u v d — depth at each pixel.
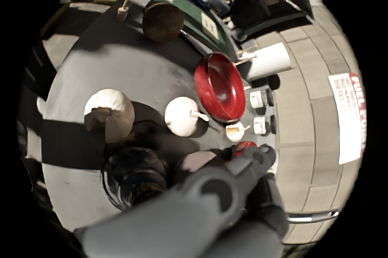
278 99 0.433
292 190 0.269
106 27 0.095
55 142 0.051
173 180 0.110
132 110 0.101
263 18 0.486
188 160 0.124
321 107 0.233
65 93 0.065
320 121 0.235
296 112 0.348
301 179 0.254
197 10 0.245
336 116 0.153
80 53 0.074
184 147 0.176
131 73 0.129
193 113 0.136
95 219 0.058
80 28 0.428
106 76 0.105
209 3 0.406
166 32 0.117
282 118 0.405
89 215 0.055
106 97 0.078
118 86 0.117
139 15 0.134
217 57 0.207
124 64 0.122
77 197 0.054
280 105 0.421
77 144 0.075
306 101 0.305
